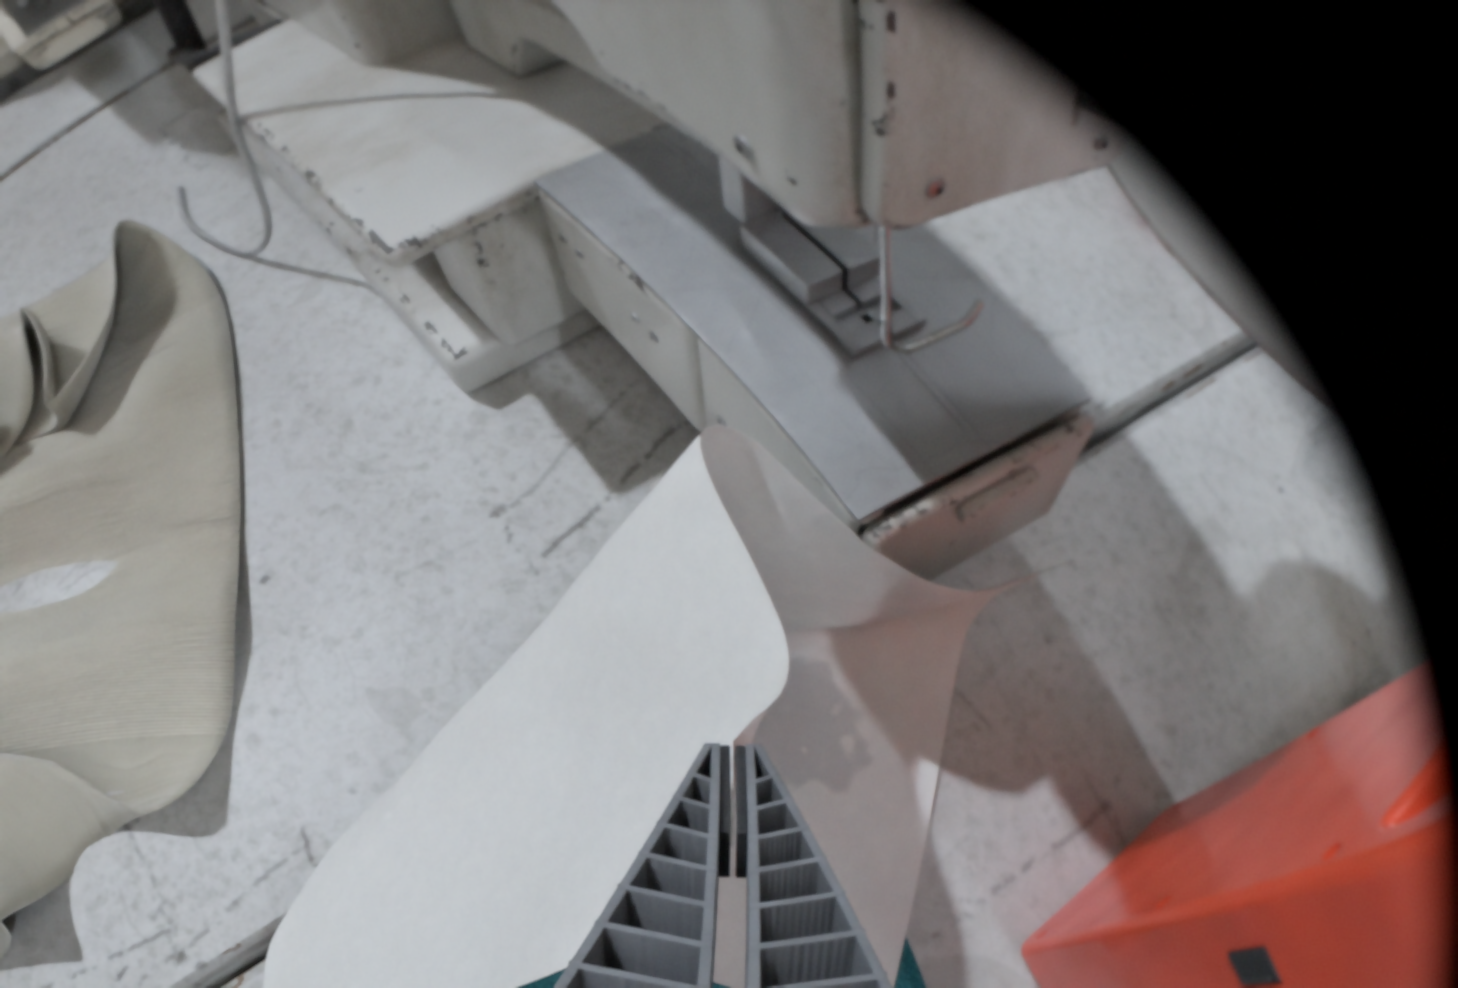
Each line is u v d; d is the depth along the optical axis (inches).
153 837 15.90
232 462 16.03
